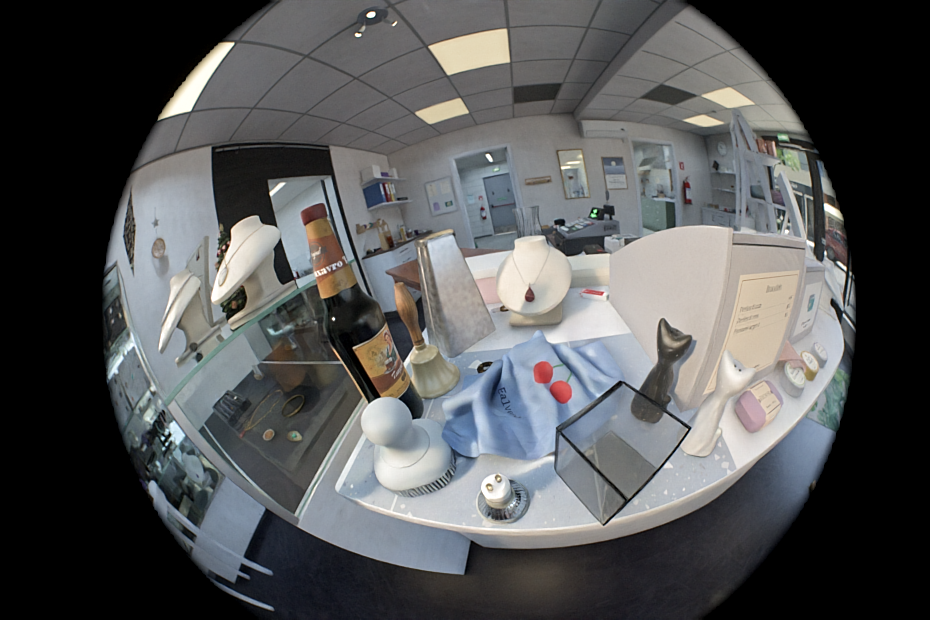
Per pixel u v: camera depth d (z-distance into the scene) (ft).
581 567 1.519
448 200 11.928
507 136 9.824
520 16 1.842
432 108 6.666
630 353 0.980
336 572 1.528
